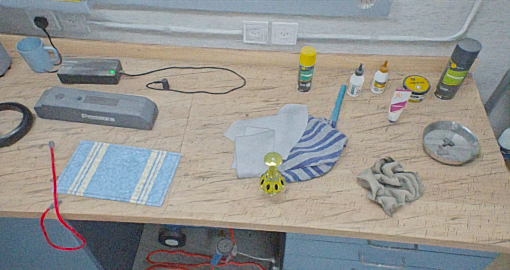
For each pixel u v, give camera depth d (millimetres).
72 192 1183
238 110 1381
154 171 1224
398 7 1323
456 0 1296
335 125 1271
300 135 1293
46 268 1613
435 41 1393
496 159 1257
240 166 1229
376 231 1111
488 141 1298
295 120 1345
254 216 1136
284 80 1471
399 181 1191
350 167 1237
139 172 1222
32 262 1573
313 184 1200
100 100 1310
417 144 1291
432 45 1426
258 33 1422
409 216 1139
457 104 1394
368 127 1334
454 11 1325
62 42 1518
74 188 1191
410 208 1154
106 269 1667
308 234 1256
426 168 1236
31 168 1240
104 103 1302
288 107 1349
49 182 1209
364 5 1248
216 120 1354
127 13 1417
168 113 1373
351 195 1178
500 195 1182
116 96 1321
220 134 1317
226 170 1230
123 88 1445
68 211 1151
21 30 1517
